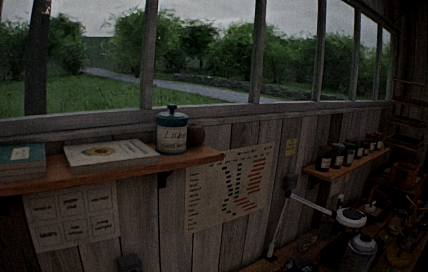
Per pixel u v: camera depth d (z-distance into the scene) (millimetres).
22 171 473
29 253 633
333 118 1449
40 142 593
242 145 1055
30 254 635
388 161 2408
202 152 766
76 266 737
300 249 1374
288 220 1398
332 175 1262
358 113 1658
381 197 1762
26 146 554
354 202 1919
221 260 1144
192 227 994
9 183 455
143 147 703
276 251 1360
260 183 1172
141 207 846
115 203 786
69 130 688
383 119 2030
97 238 768
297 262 1234
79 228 725
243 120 1027
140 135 793
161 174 859
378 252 1237
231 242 1153
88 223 741
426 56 2104
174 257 976
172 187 902
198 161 722
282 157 1228
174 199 918
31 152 522
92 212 744
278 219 1334
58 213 678
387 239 1408
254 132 1079
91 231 751
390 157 2428
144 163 644
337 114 1470
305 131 1298
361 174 1943
